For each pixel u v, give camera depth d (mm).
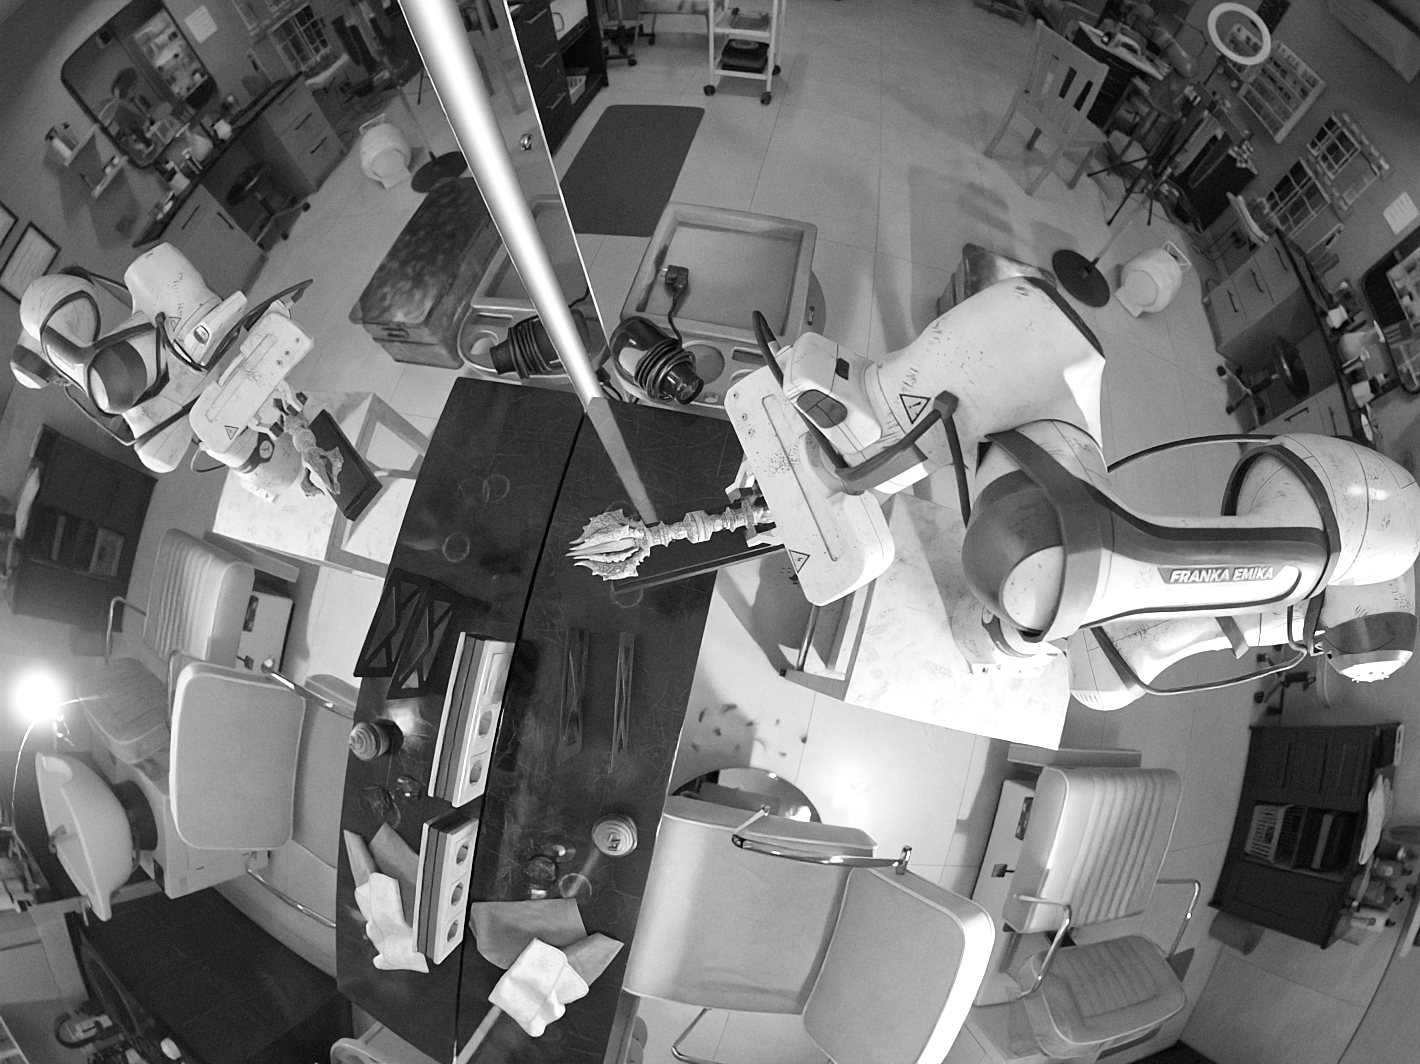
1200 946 1128
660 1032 1213
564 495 786
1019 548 227
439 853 514
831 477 381
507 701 704
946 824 1423
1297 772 1029
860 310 1920
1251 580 179
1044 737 767
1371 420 986
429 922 484
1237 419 1842
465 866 558
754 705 1542
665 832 969
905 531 868
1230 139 847
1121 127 2589
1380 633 156
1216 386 1891
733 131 2251
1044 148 2349
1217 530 186
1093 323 1949
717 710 1539
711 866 941
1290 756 1103
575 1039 544
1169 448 323
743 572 1651
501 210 420
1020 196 2177
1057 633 234
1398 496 127
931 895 728
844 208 2084
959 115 2388
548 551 763
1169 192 1373
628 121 2280
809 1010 791
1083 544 205
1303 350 1468
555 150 2229
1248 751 1394
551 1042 540
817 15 2797
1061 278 1990
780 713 1535
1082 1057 653
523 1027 529
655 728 697
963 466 292
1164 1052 914
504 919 606
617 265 1982
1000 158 2272
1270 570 171
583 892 627
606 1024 557
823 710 1536
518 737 690
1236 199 1571
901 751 1496
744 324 900
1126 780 1000
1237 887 1076
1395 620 145
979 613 755
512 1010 542
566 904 618
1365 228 806
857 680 803
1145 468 1754
